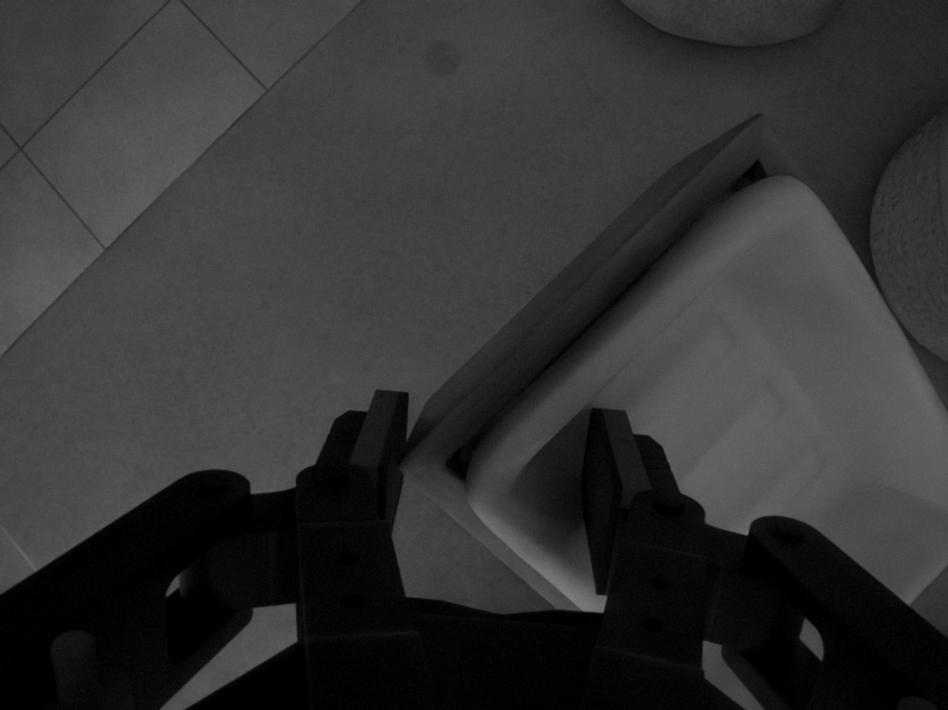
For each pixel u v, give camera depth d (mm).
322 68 333
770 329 188
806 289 169
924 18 313
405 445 168
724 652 138
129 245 335
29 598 102
